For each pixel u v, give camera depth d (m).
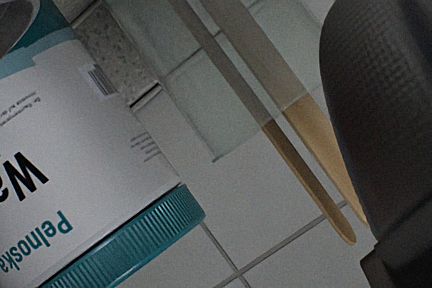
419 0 0.132
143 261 0.418
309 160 0.545
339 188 0.393
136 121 0.450
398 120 0.128
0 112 0.417
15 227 0.419
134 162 0.431
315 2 0.520
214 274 0.588
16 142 0.416
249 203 0.566
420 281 0.135
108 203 0.419
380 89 0.131
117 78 0.567
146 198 0.427
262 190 0.561
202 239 0.585
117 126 0.434
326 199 0.416
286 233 0.562
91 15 0.563
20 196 0.416
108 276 0.415
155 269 0.603
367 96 0.133
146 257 0.418
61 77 0.428
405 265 0.132
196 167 0.574
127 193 0.423
